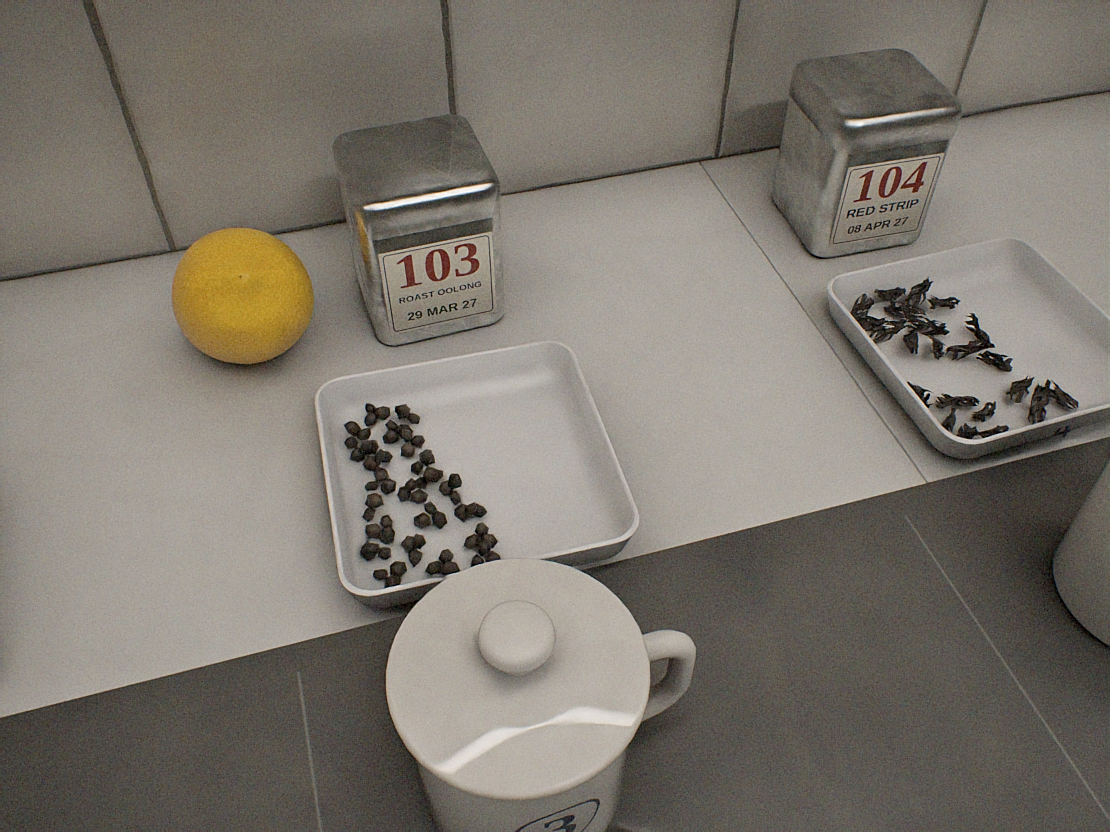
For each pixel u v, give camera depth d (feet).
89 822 1.038
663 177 1.842
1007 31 1.869
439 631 0.919
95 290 1.618
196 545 1.277
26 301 1.599
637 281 1.638
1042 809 1.051
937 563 1.262
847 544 1.281
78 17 1.381
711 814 1.046
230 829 1.034
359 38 1.518
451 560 1.237
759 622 1.203
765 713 1.123
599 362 1.508
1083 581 1.170
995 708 1.129
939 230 1.735
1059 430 1.371
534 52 1.618
